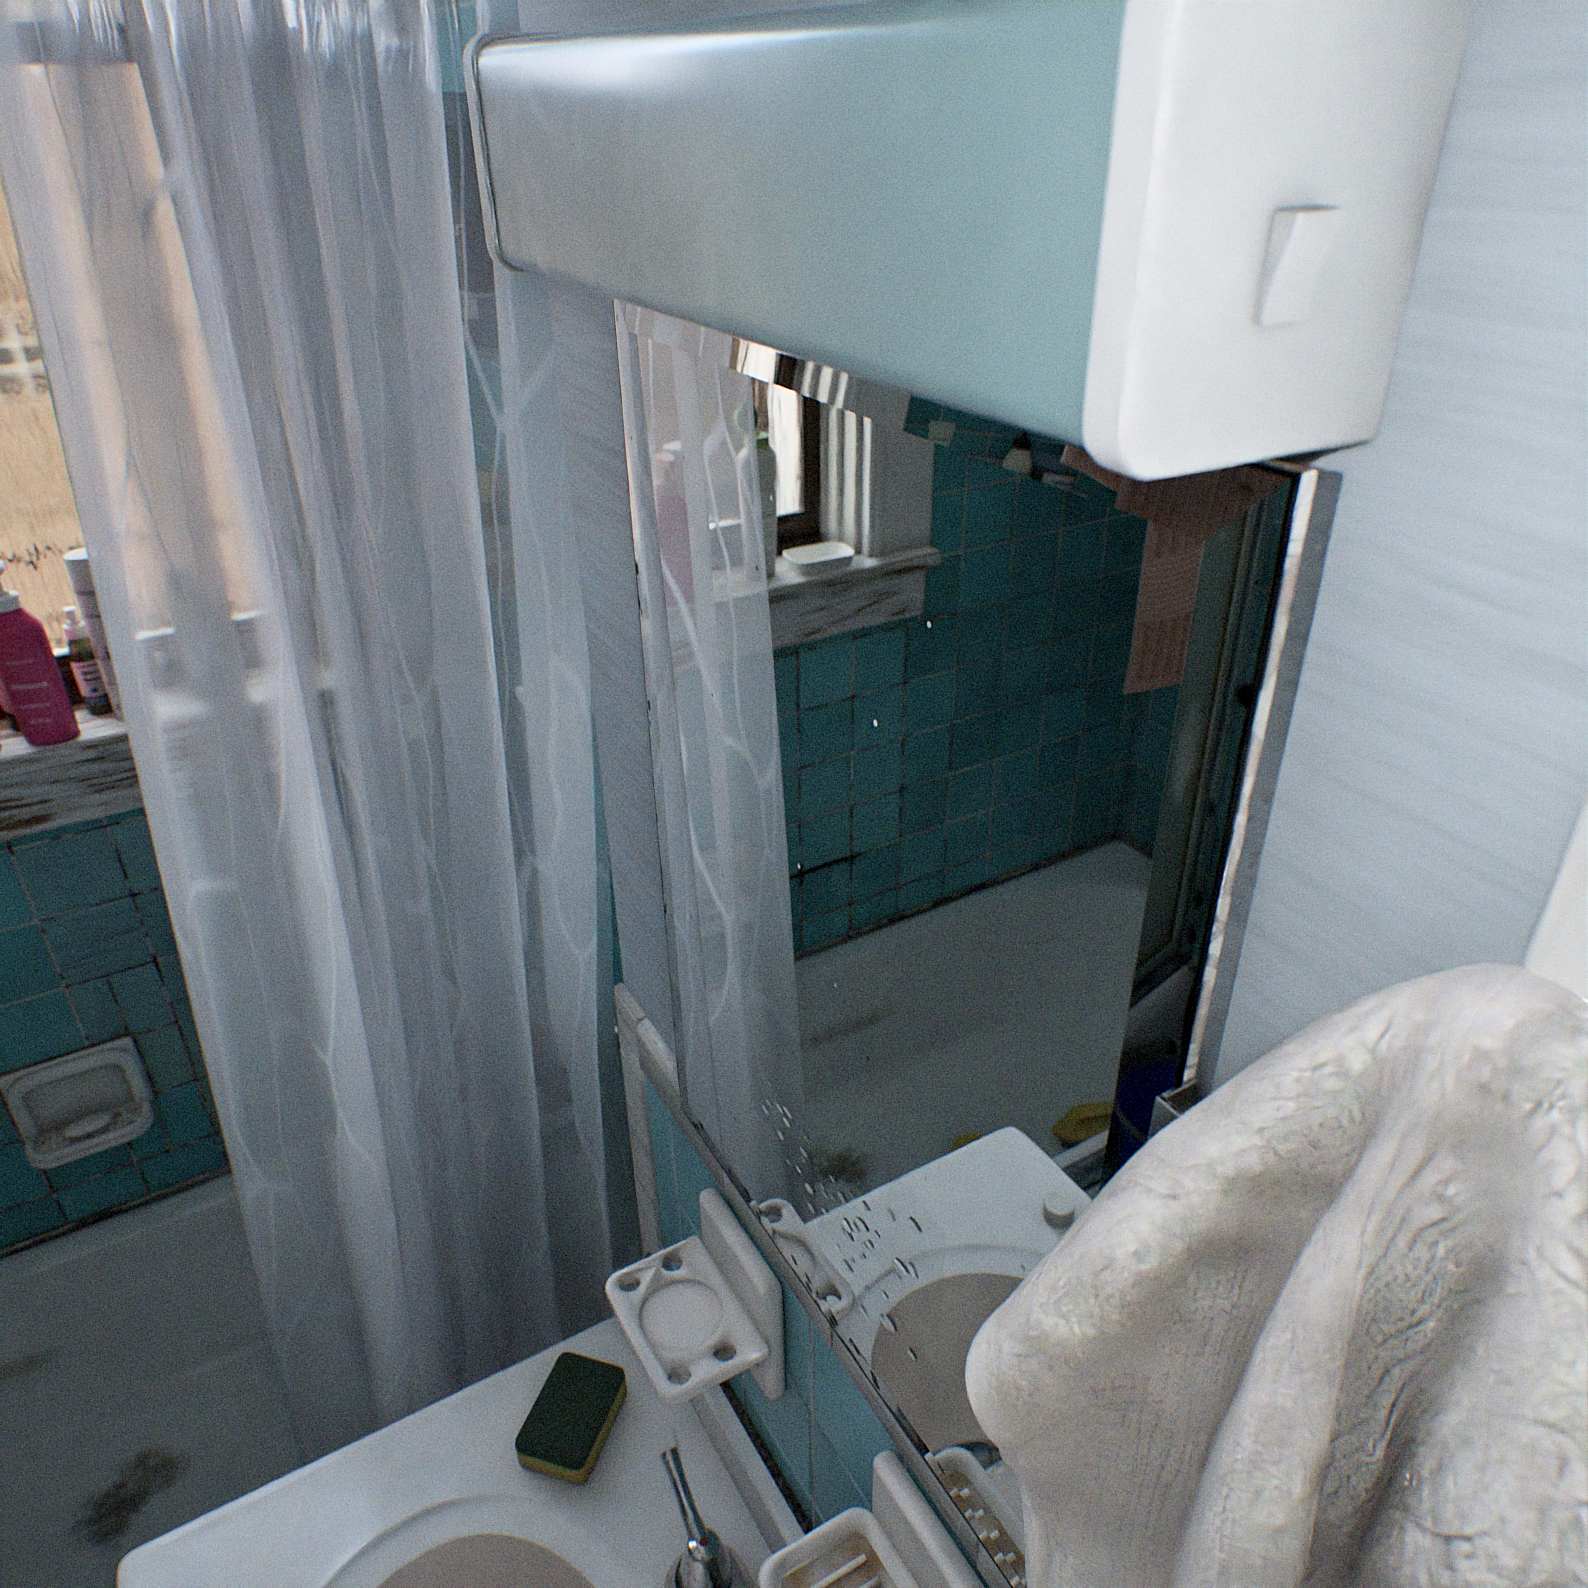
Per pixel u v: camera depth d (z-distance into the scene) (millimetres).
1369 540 304
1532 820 286
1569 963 275
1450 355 274
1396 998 281
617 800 904
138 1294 1828
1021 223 264
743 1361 844
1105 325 248
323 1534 1002
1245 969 382
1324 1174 309
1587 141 239
